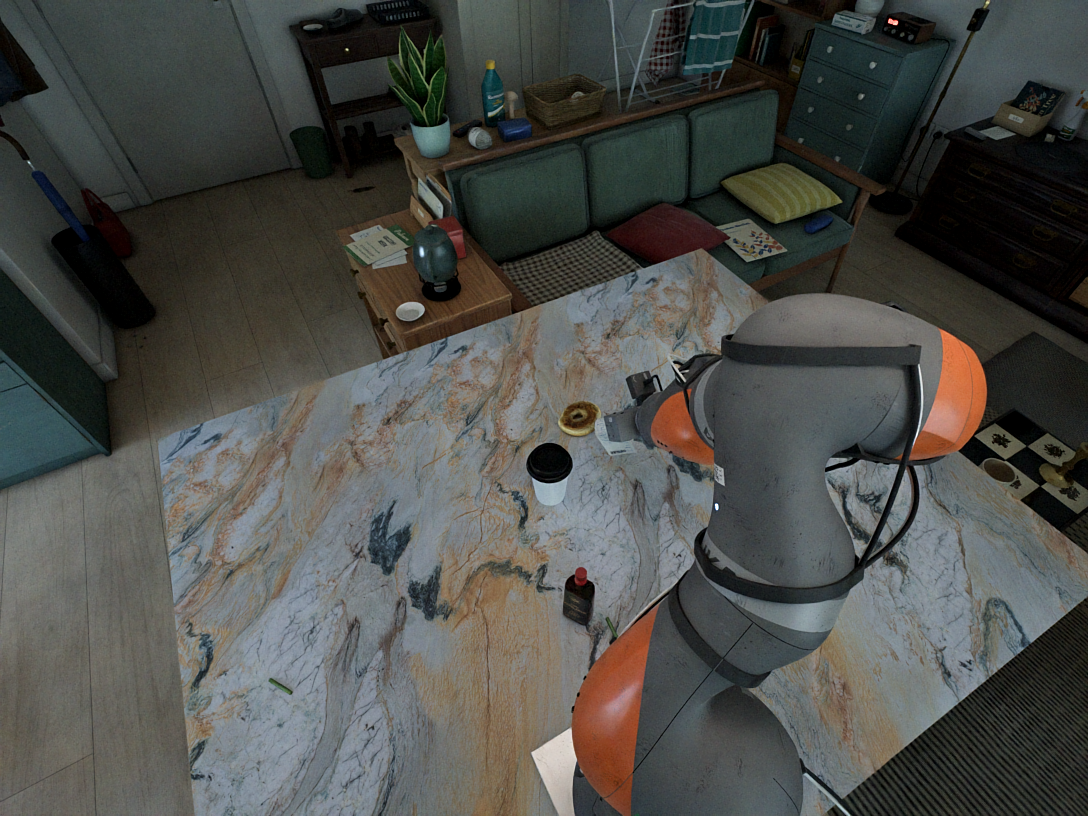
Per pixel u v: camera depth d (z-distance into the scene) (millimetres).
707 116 2466
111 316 2660
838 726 928
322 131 3595
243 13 3114
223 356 2585
